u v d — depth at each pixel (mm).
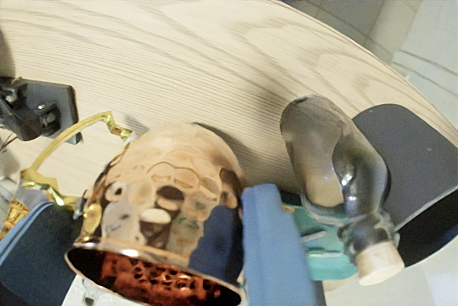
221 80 117
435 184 56
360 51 96
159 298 106
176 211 65
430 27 572
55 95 124
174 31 102
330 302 327
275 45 102
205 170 81
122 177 72
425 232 94
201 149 91
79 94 130
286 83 114
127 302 248
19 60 114
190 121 136
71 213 74
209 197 73
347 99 115
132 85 124
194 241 62
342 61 101
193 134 101
